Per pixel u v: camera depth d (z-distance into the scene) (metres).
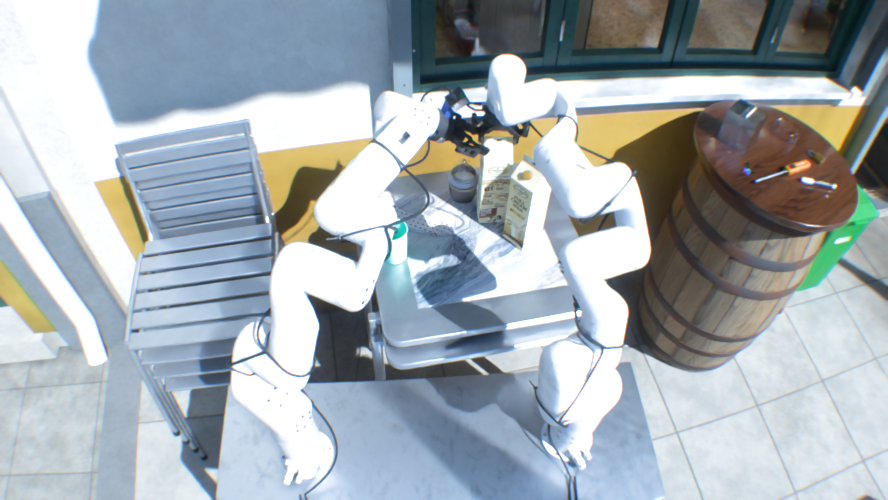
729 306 1.678
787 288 1.597
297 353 0.962
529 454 1.272
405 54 1.388
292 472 1.207
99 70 1.298
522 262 1.433
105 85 1.336
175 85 1.394
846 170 1.497
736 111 1.481
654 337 2.073
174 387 1.549
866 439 1.808
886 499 1.640
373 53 1.455
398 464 1.258
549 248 1.465
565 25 1.574
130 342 1.340
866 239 2.552
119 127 1.444
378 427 1.320
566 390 0.984
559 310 1.336
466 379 1.408
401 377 2.084
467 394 1.380
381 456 1.271
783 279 1.556
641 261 0.955
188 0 1.226
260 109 1.514
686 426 1.923
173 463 1.825
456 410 1.351
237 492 1.199
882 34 1.637
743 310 1.669
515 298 1.360
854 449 1.786
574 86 1.683
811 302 2.283
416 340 1.285
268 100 1.498
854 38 1.712
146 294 1.443
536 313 1.331
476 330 1.302
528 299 1.358
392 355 1.307
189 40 1.308
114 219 1.688
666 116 1.811
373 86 1.534
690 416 1.949
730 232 1.541
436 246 1.469
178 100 1.431
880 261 2.446
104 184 1.576
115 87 1.349
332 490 1.213
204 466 1.826
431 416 1.340
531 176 1.304
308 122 1.582
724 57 1.746
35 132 1.373
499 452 1.277
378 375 1.461
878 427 1.837
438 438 1.302
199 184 1.542
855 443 1.802
